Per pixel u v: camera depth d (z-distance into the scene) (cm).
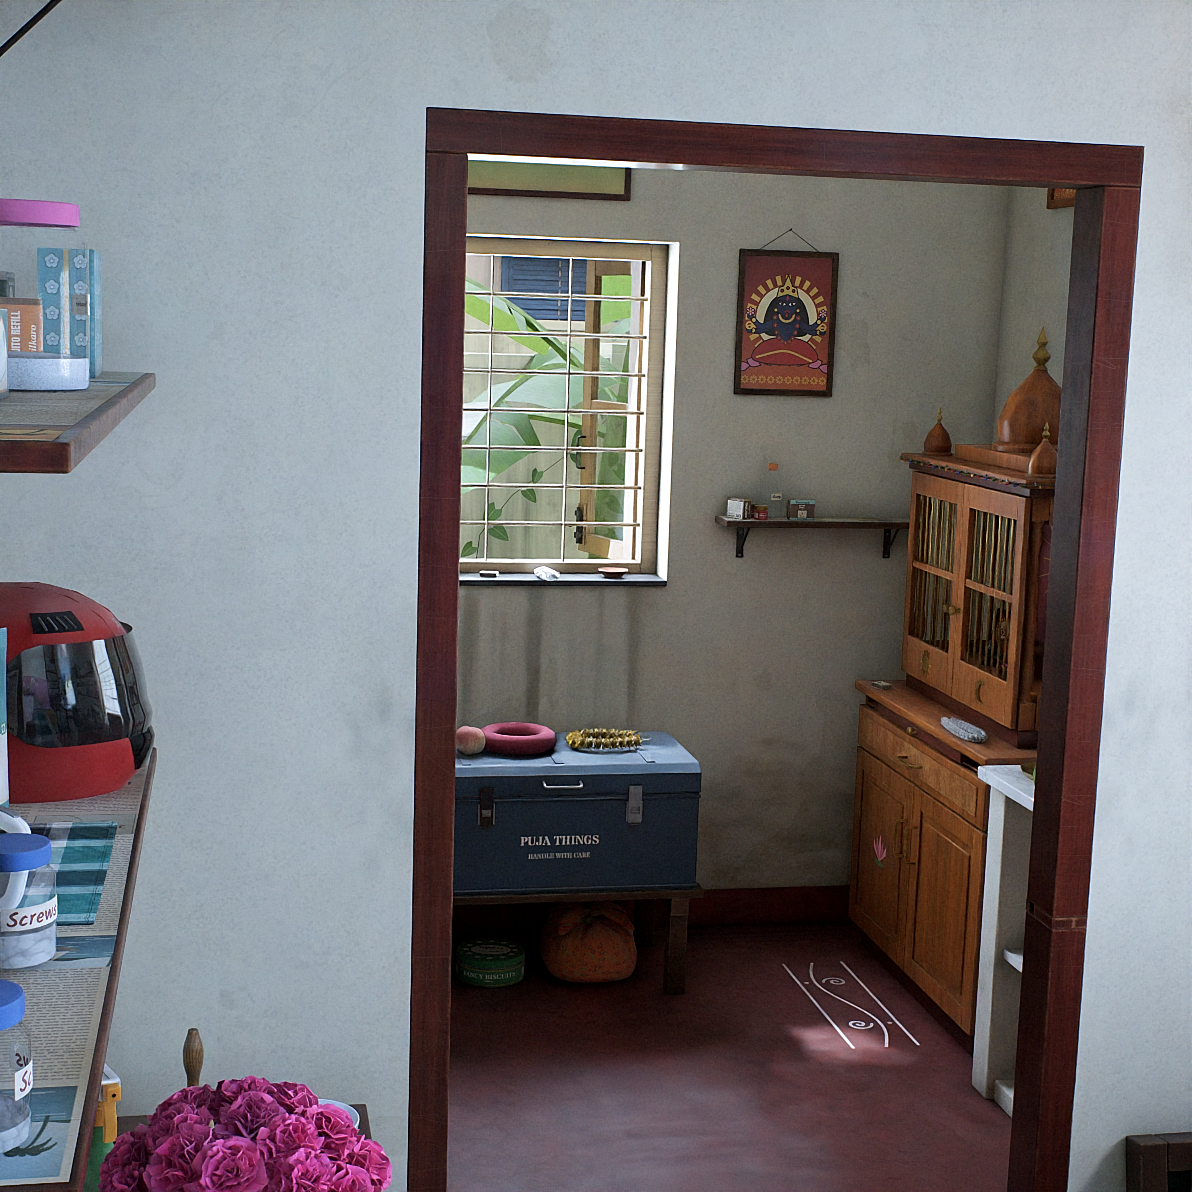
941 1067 457.4
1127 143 248.6
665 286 541.4
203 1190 154.3
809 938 550.7
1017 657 452.1
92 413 137.1
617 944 505.3
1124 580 258.2
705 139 237.3
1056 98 245.7
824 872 564.9
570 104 233.2
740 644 548.5
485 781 481.0
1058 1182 270.7
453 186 231.9
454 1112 422.5
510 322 701.3
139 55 222.3
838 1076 449.9
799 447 542.8
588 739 502.6
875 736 522.4
